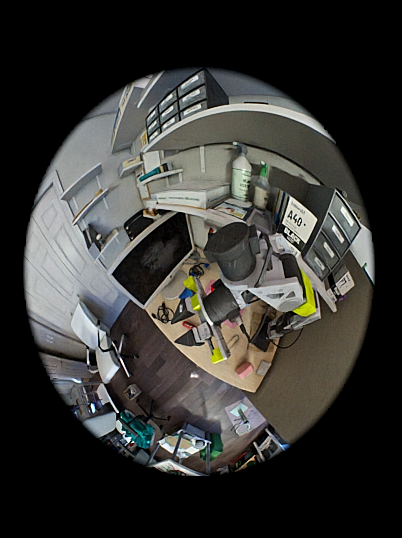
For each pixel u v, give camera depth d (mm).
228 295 134
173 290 574
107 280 846
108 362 339
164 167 310
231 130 70
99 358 316
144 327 1102
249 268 100
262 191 204
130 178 556
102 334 540
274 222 180
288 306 79
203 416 329
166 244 435
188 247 586
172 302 548
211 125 62
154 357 872
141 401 360
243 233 85
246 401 389
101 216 483
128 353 831
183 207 283
